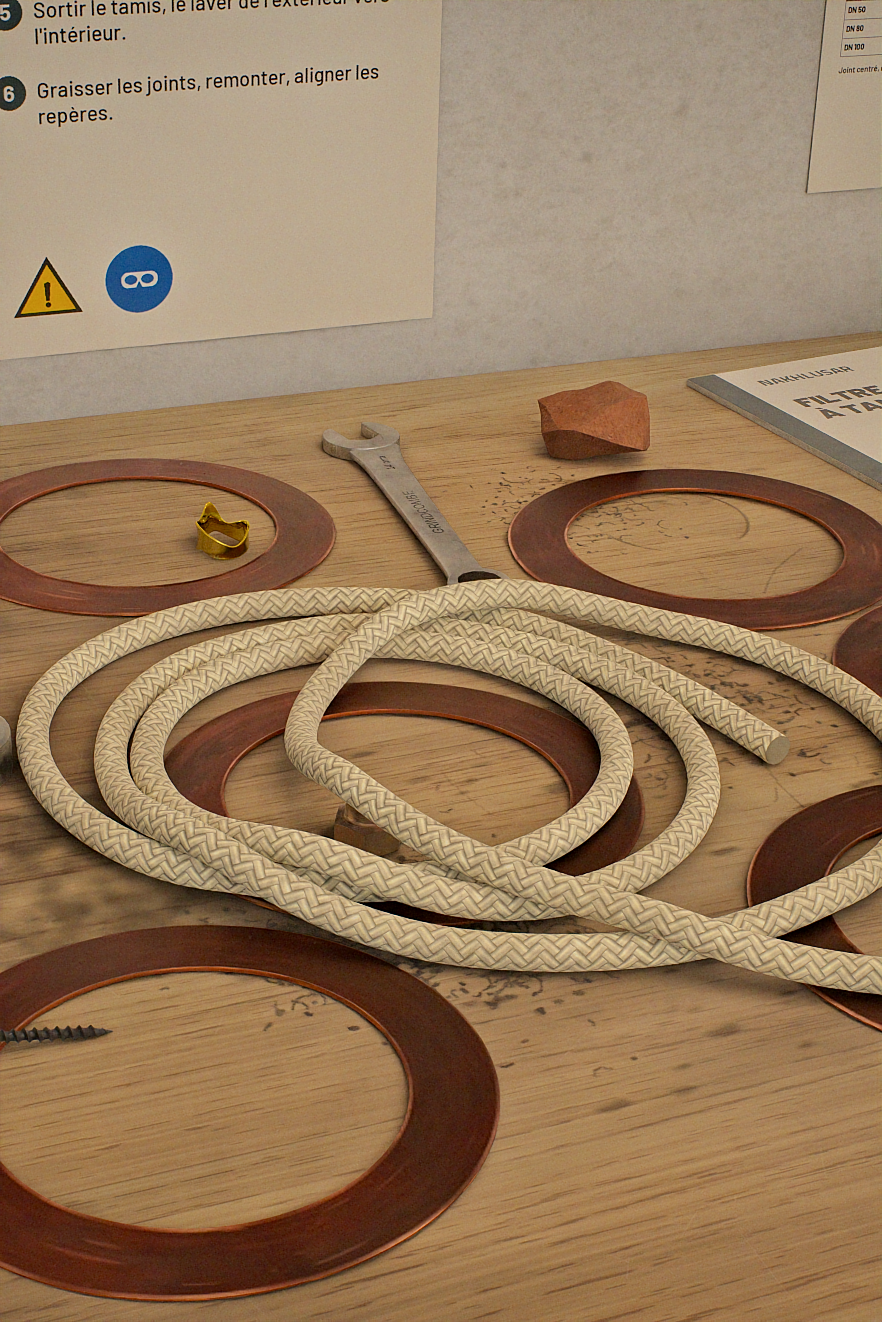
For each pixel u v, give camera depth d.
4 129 0.946
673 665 0.794
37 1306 0.504
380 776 0.718
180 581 0.843
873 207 1.124
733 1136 0.564
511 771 0.724
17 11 0.928
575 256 1.073
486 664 0.776
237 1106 0.569
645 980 0.623
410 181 1.024
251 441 0.970
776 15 1.059
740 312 1.121
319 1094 0.574
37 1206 0.531
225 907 0.648
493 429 0.992
